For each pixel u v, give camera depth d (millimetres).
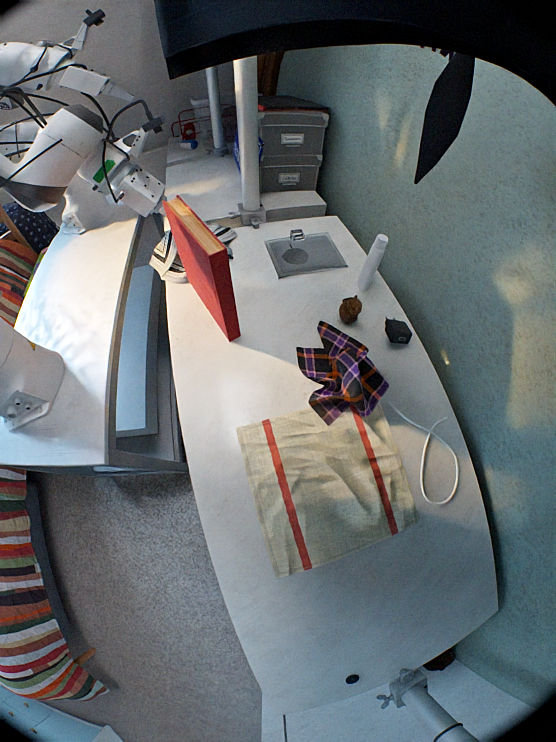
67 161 214
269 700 181
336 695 179
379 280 533
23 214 860
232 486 361
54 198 243
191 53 62
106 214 652
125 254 571
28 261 862
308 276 533
